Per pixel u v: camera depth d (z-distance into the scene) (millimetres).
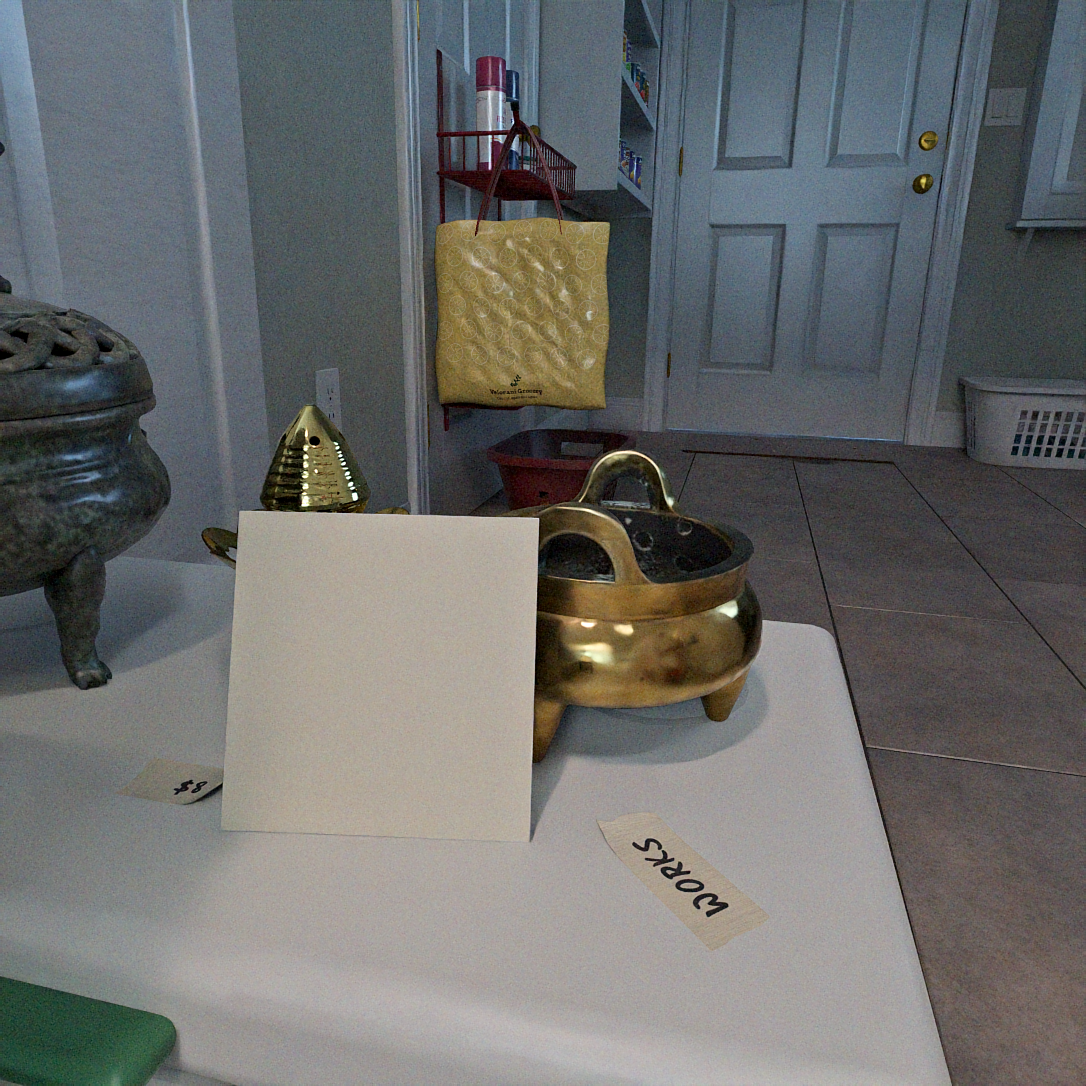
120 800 288
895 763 979
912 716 1090
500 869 257
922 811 888
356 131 1307
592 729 340
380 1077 212
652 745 329
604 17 2182
